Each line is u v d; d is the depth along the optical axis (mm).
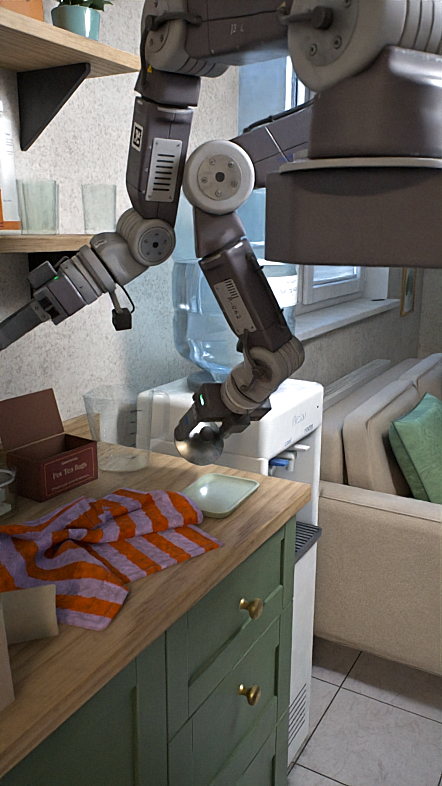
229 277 866
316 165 504
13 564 823
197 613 892
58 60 1025
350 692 1927
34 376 1230
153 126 789
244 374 946
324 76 513
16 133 1124
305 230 557
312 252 558
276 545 1121
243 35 618
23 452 1123
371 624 1835
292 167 525
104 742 752
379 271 3154
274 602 1127
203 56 679
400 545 1744
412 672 2015
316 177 544
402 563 1752
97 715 722
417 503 1767
